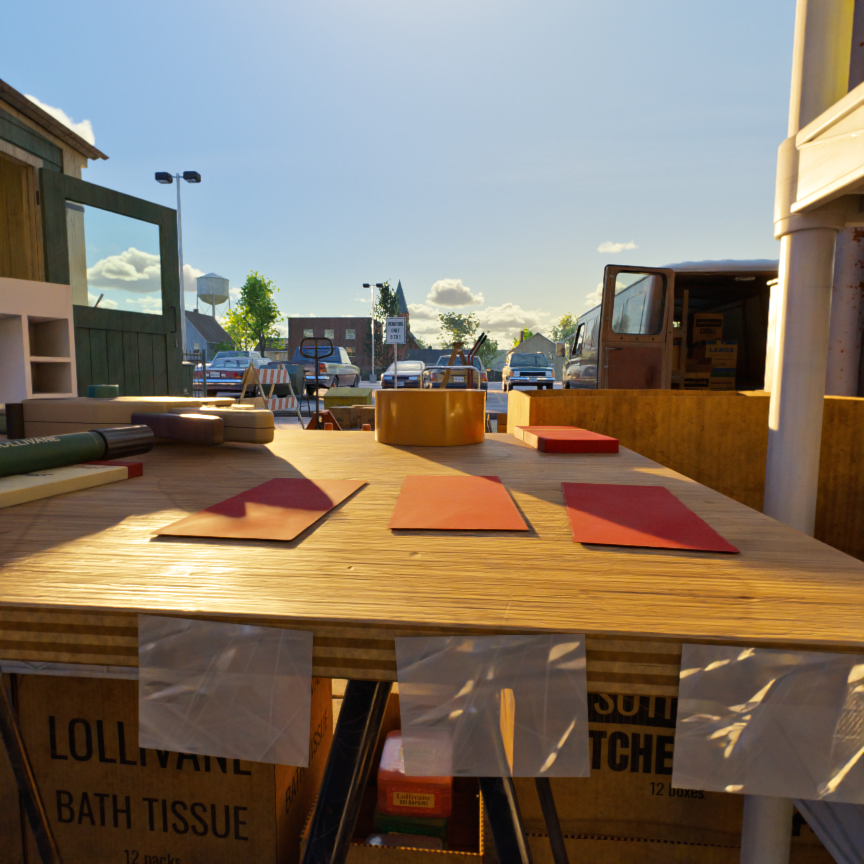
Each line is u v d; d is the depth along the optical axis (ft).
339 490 0.917
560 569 0.553
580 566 0.562
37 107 10.152
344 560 0.575
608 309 14.866
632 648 0.415
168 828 2.521
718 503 0.851
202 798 2.487
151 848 2.541
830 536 1.938
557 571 0.547
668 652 0.412
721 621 0.436
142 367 12.539
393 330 40.584
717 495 0.910
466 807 3.280
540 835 2.122
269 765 2.435
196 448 1.455
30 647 0.461
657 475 1.094
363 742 0.696
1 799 2.592
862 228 3.641
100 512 0.770
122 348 12.091
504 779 0.760
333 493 0.893
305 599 0.474
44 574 0.529
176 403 1.527
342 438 1.713
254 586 0.503
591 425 1.956
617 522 0.723
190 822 2.506
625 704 2.060
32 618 0.458
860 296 3.687
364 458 1.296
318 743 3.089
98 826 2.559
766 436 1.922
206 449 1.436
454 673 0.426
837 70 1.337
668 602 0.473
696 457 1.946
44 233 10.597
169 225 12.940
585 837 2.109
